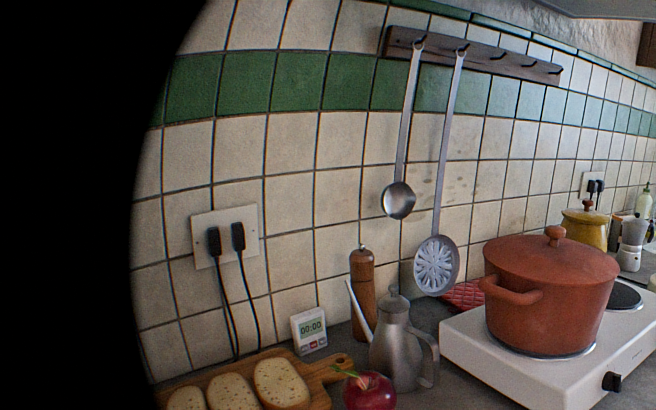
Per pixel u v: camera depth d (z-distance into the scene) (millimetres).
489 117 902
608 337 728
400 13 599
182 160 346
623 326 778
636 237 1272
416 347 594
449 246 875
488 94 872
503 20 829
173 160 330
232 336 490
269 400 416
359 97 604
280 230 547
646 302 903
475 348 634
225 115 394
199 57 310
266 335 557
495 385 628
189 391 340
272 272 550
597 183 1338
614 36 1226
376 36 580
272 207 522
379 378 494
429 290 838
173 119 308
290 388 457
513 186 1049
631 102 1441
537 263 596
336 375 550
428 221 844
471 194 931
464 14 713
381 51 603
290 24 429
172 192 344
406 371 572
